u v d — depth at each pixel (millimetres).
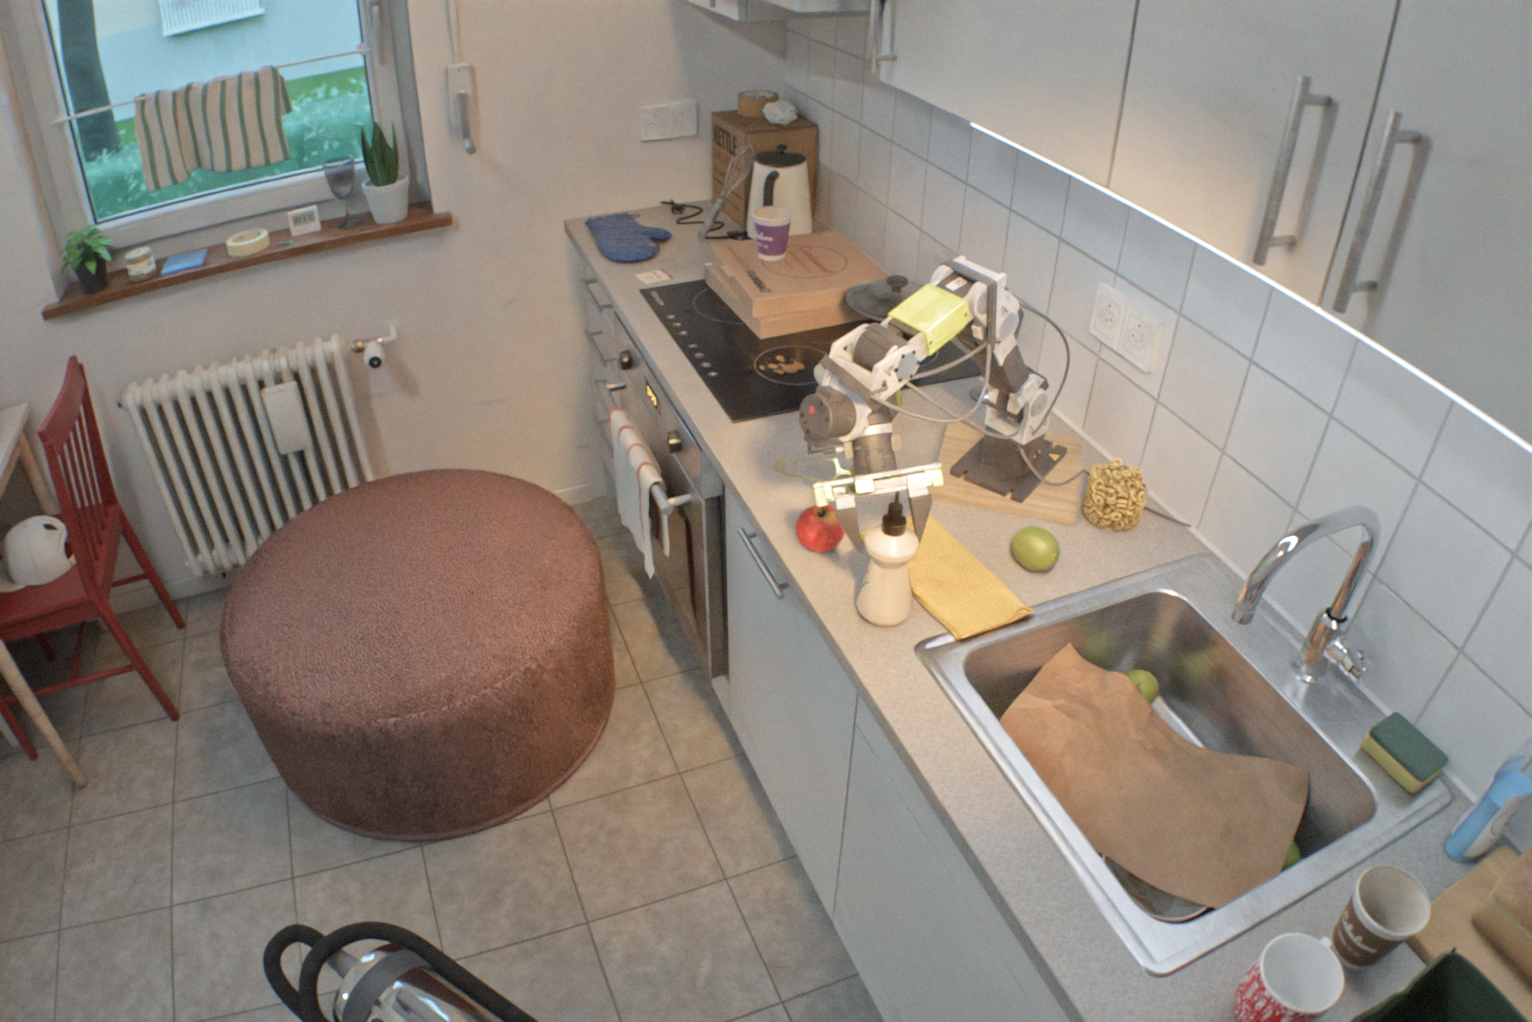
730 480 1521
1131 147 929
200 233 2146
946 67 1195
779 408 1676
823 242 2082
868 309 1756
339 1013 1455
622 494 2038
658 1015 1711
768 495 1486
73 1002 1577
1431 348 669
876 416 1204
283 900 1844
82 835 1904
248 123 1981
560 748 2068
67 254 1901
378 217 2214
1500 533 937
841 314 1928
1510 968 822
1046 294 1645
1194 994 855
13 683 1768
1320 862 966
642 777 2159
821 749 1536
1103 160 974
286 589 2039
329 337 2346
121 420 2210
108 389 2148
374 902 1863
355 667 1860
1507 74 540
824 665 1429
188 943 1732
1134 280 1427
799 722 1615
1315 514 1200
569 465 2880
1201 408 1361
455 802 1929
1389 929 864
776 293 1863
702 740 2249
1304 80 667
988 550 1392
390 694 1809
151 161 1934
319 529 2210
